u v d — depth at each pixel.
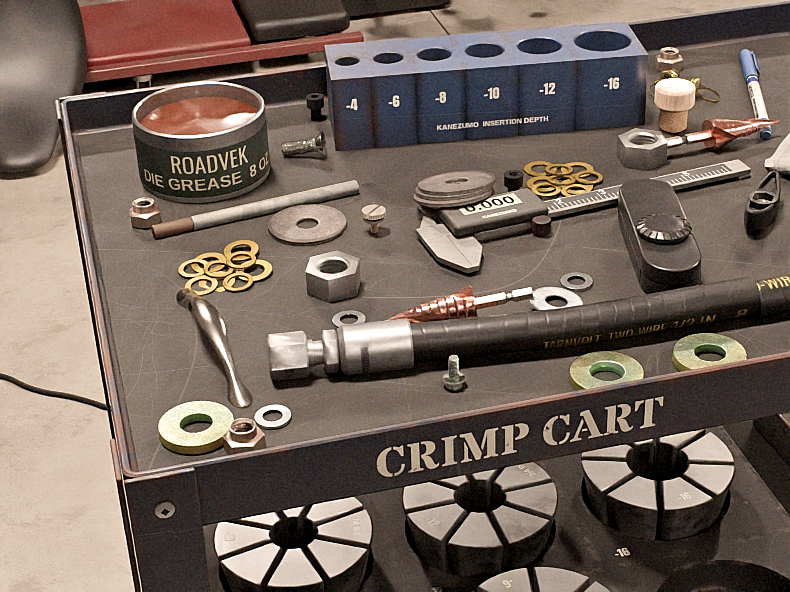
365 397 0.810
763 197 0.961
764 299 0.850
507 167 1.035
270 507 0.747
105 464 2.156
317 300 0.896
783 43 1.202
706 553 1.166
